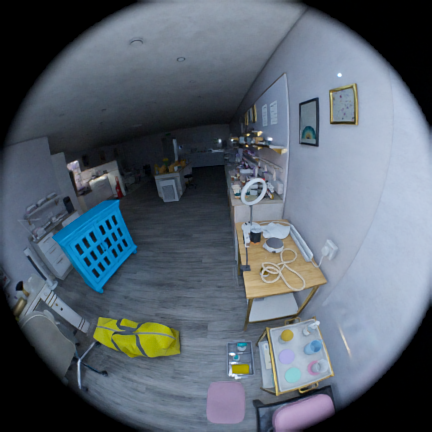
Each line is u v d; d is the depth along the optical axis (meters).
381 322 0.237
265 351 0.751
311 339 0.554
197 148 8.026
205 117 4.841
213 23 0.441
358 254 0.461
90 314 1.092
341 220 0.599
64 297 1.178
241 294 1.453
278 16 0.303
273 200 1.378
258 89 1.556
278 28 0.434
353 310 0.421
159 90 1.643
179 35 0.538
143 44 0.534
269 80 1.132
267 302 1.092
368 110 0.282
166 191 3.810
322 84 0.477
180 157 8.196
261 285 0.752
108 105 1.529
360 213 0.461
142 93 1.573
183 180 4.291
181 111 3.365
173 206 3.651
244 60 1.022
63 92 0.584
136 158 8.186
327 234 0.727
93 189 3.917
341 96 0.388
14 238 0.718
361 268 0.431
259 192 1.427
